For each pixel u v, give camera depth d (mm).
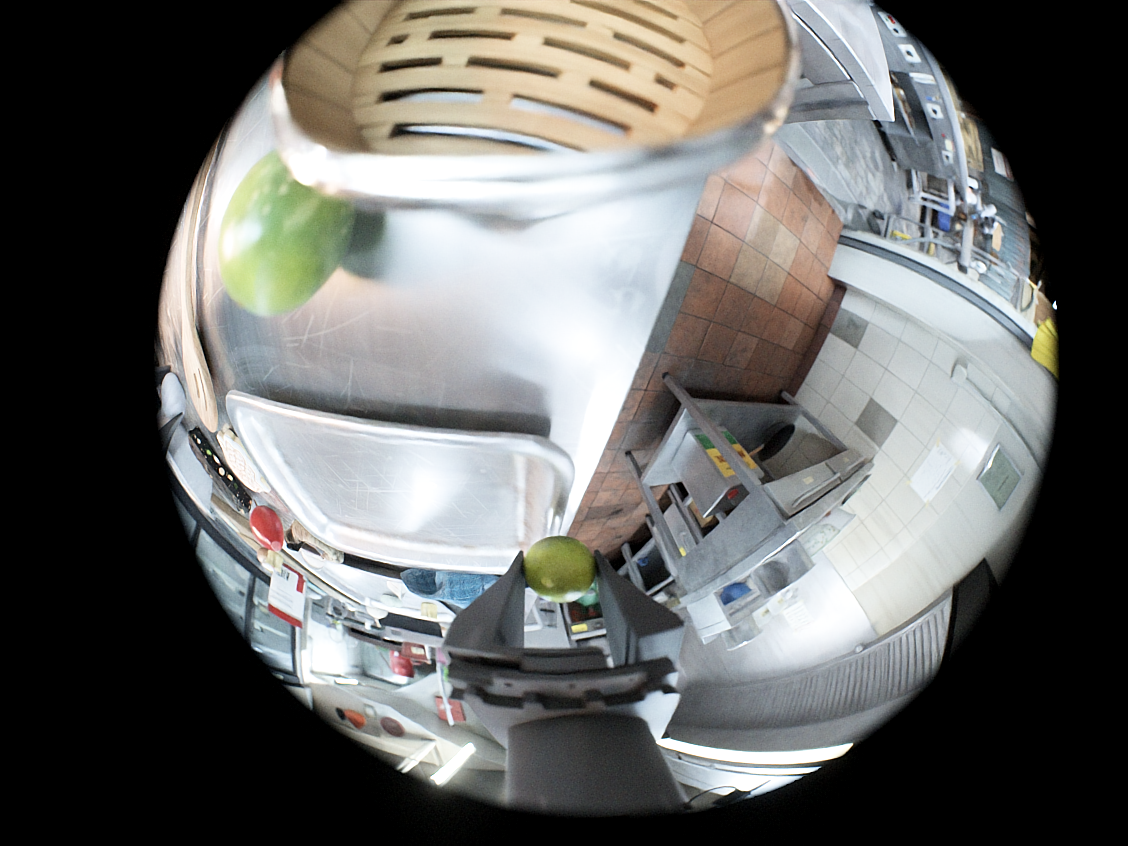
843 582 816
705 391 1404
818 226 1048
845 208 1022
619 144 55
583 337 112
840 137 740
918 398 737
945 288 485
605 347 118
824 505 572
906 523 605
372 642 1067
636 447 1479
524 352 108
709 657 1427
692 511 1574
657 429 1447
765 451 1485
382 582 211
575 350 114
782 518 562
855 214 1064
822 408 1383
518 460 137
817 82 60
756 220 954
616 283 104
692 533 1478
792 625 963
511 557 188
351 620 306
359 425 77
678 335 1156
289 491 83
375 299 76
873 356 1059
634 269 103
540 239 87
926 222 1242
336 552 124
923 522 496
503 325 99
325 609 196
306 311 62
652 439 1482
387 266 72
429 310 86
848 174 892
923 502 547
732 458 784
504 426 124
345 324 74
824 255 1165
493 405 116
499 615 69
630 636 68
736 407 1175
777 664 830
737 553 656
